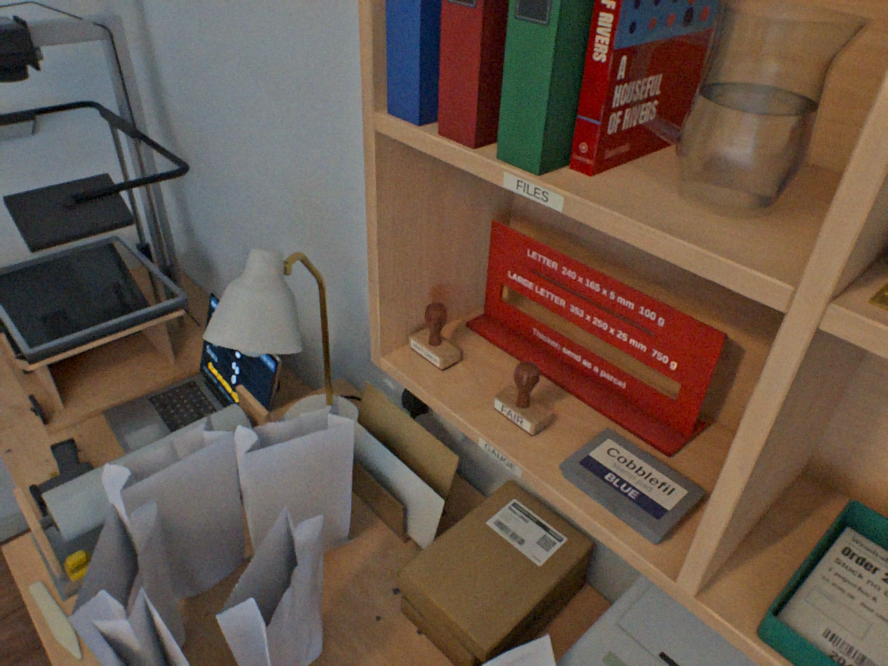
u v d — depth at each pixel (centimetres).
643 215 45.0
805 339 38.4
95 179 121.8
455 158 55.0
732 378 68.0
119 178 180.1
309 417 89.2
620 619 76.9
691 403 65.7
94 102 159.5
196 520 86.4
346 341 132.5
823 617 52.0
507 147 51.0
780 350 39.8
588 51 46.3
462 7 49.1
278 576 77.3
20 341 134.6
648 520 57.8
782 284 38.4
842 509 57.9
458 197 74.5
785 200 48.2
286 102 114.8
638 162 53.2
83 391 147.4
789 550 57.9
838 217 34.6
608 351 79.4
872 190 32.9
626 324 68.1
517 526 94.7
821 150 53.6
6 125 147.5
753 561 56.8
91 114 168.1
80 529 96.6
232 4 115.8
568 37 45.0
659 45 48.5
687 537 58.6
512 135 50.2
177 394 148.3
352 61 96.5
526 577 88.0
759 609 53.1
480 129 53.4
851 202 33.8
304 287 137.5
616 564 95.1
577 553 91.4
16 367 153.1
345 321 129.5
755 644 50.7
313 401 126.2
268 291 88.2
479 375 75.8
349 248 117.6
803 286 37.3
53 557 94.4
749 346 65.1
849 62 49.9
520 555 90.8
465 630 81.7
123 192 182.6
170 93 151.5
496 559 90.0
